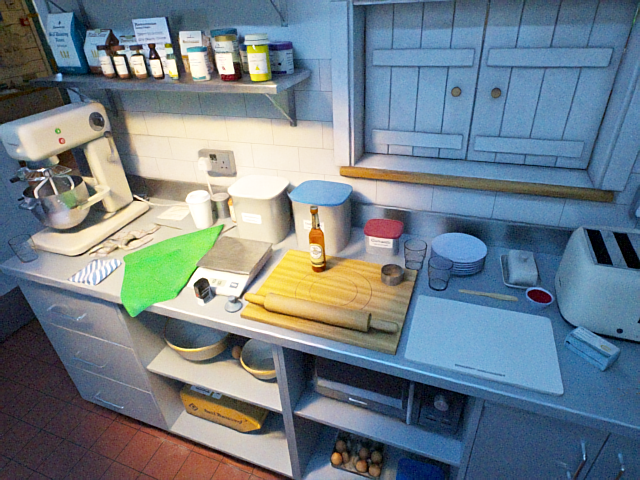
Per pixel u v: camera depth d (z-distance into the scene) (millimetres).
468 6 1186
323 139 1428
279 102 1417
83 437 1844
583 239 1059
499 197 1308
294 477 1528
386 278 1203
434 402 1136
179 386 1746
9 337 2431
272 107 1436
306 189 1399
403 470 1454
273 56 1219
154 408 1667
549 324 1050
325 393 1331
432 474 1437
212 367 1514
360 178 1454
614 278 936
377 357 1004
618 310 961
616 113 1104
